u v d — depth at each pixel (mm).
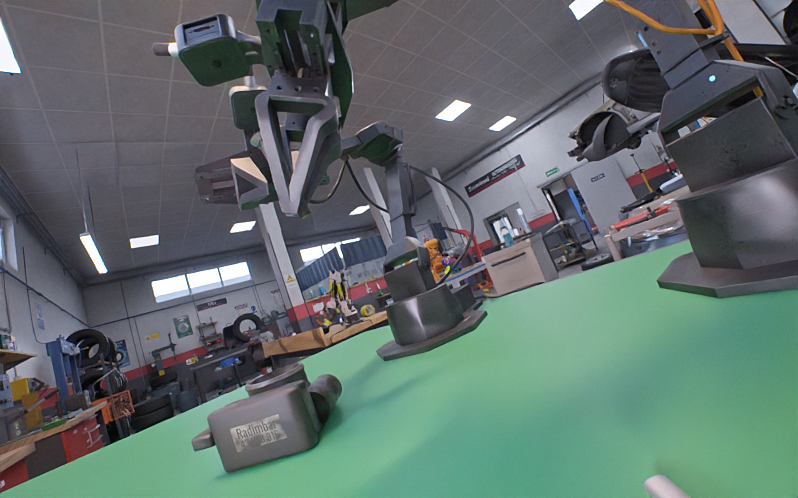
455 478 149
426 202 11515
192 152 4349
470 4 3571
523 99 6880
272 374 353
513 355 294
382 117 5561
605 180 7106
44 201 3868
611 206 7100
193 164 4630
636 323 238
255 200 295
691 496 88
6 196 3161
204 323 8328
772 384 114
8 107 2463
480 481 139
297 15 154
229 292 9241
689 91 257
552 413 171
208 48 208
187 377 7679
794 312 152
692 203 251
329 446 242
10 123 2617
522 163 8647
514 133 8660
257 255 10260
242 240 9189
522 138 8515
